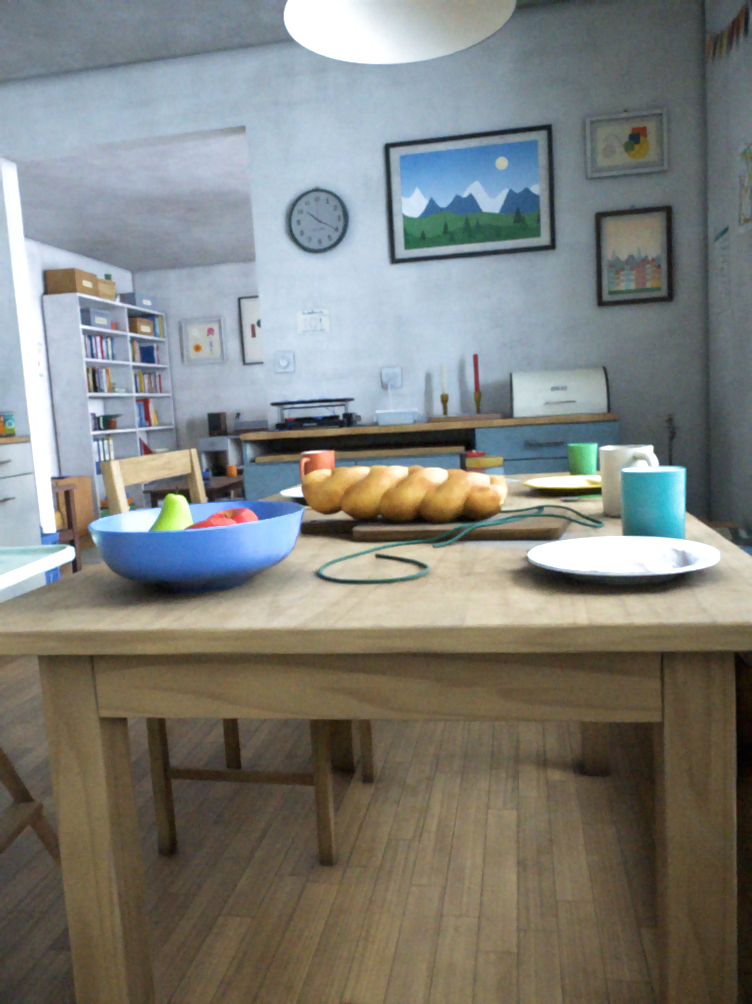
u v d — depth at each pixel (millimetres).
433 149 3434
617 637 692
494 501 1163
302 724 2443
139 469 1781
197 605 848
